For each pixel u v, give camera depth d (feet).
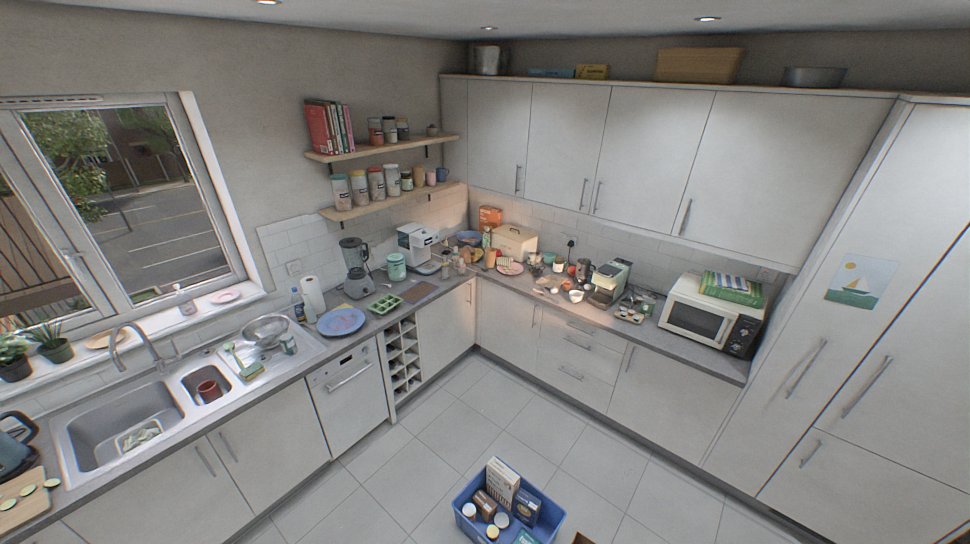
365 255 8.461
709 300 6.503
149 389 5.707
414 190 8.535
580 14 4.029
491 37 7.435
